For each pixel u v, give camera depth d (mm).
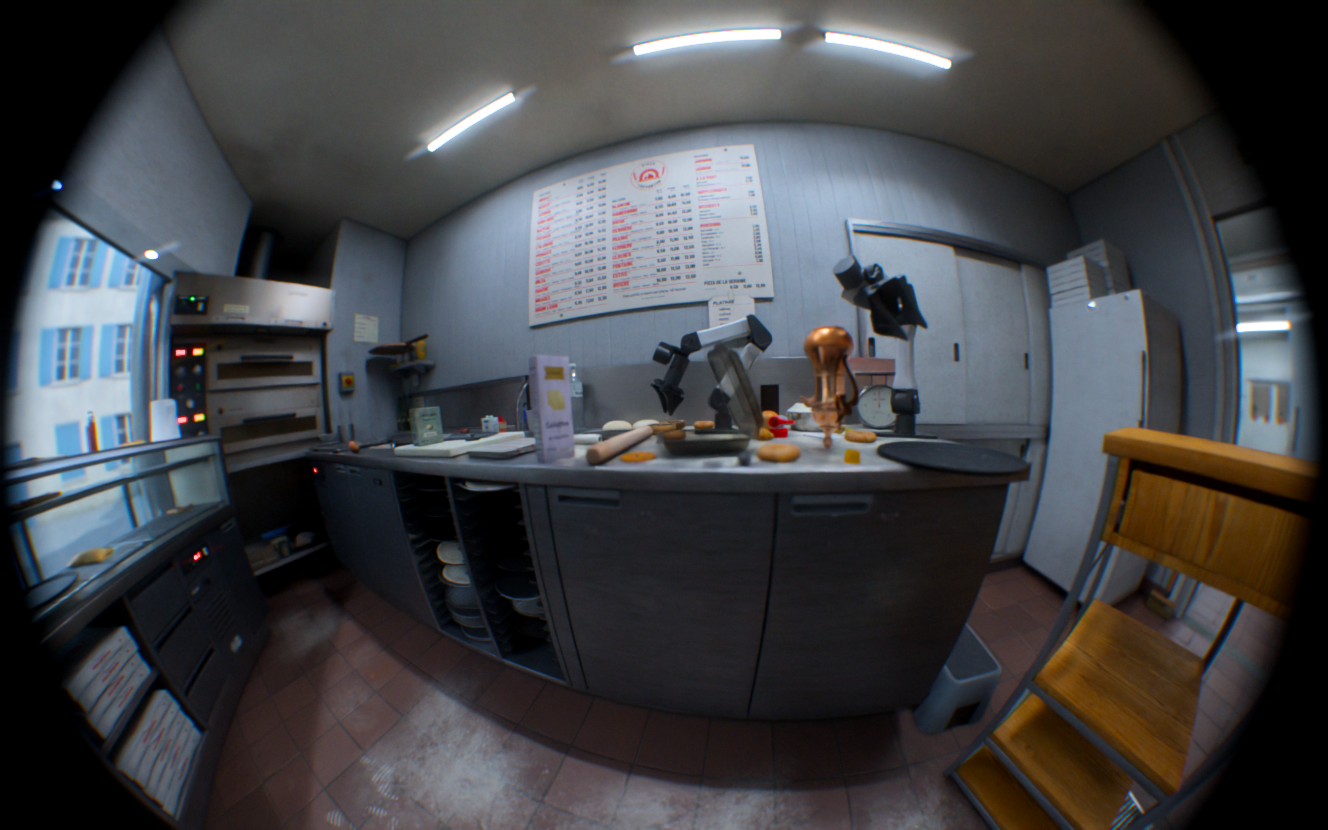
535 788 439
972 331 931
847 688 522
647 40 535
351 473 873
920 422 1055
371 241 1287
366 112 445
